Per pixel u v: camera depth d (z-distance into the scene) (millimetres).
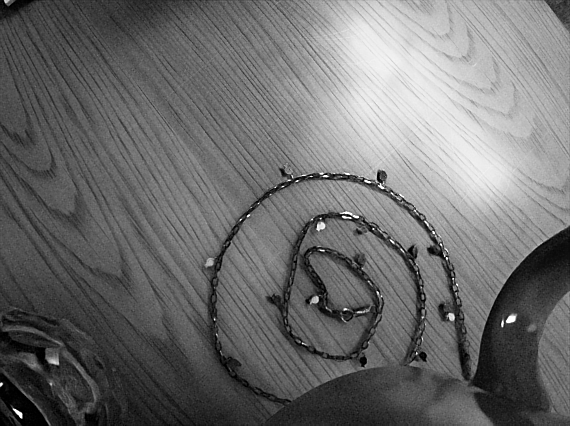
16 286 147
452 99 168
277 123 161
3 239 148
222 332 152
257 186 158
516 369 51
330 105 163
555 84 173
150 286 151
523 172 167
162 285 152
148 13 161
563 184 169
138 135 156
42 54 156
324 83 164
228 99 160
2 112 152
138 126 156
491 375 52
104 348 148
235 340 152
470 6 173
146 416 146
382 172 160
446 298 160
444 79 168
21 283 147
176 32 161
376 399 50
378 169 162
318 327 155
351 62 165
